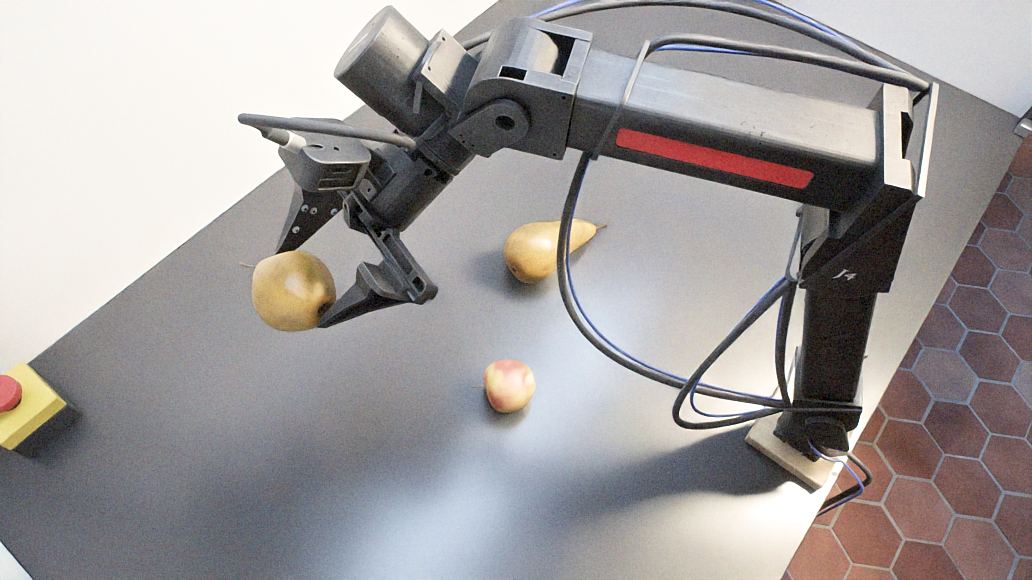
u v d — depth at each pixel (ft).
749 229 3.064
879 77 1.394
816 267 1.514
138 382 2.608
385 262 1.633
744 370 2.712
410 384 2.638
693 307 2.850
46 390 2.395
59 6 1.989
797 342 2.782
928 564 4.960
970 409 5.585
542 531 2.377
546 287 2.877
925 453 5.380
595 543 2.362
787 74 3.581
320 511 2.388
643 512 2.420
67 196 2.360
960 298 6.121
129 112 2.367
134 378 2.615
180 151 2.640
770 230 3.064
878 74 1.389
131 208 2.607
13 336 2.510
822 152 1.320
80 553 2.294
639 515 2.414
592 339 1.973
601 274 2.919
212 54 2.504
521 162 3.221
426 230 3.006
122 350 2.672
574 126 1.424
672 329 2.795
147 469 2.442
